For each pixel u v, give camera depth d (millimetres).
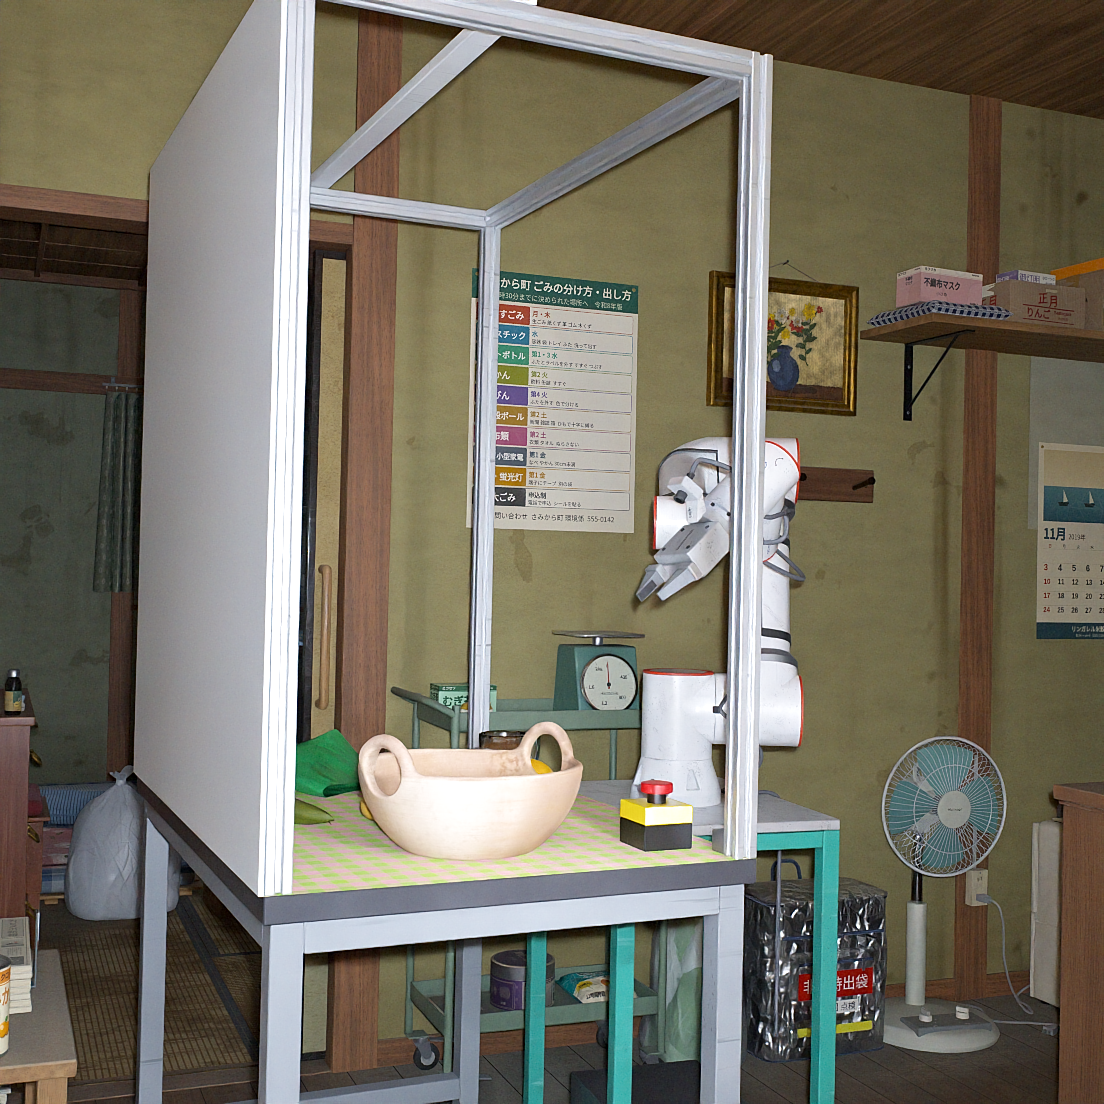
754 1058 3200
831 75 3554
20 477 6281
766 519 1979
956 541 3690
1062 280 3685
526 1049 2427
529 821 1626
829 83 3551
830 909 2140
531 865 1621
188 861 1882
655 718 2256
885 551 3606
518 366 3228
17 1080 1680
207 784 1696
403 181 3130
